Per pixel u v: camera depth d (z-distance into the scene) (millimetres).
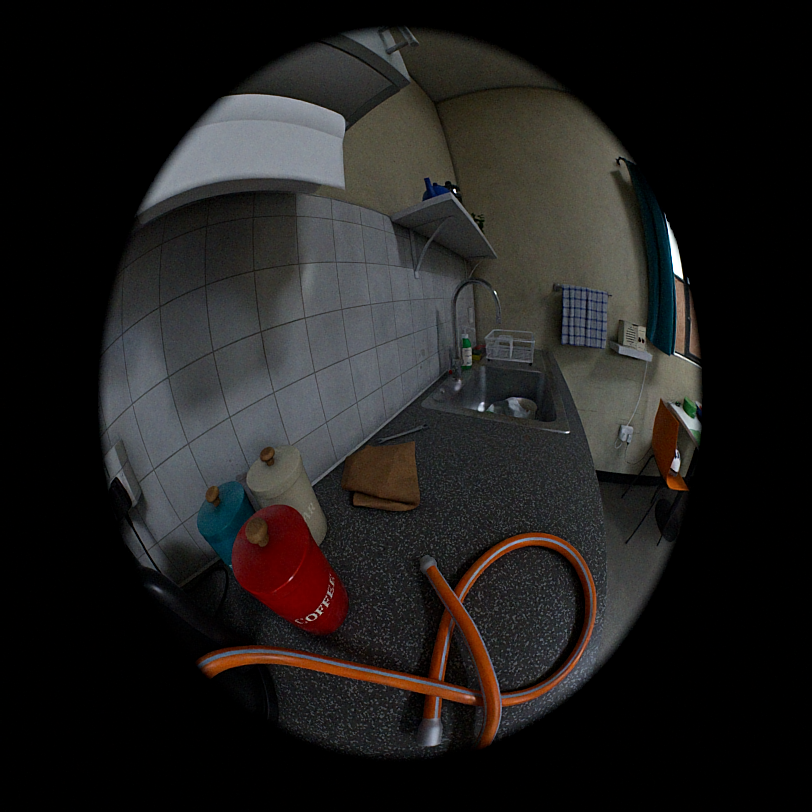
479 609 149
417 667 100
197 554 139
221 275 189
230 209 160
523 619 113
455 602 145
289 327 322
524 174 686
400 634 140
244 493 187
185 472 155
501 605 143
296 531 145
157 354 105
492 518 264
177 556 93
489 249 852
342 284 411
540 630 88
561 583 124
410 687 65
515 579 165
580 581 106
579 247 666
